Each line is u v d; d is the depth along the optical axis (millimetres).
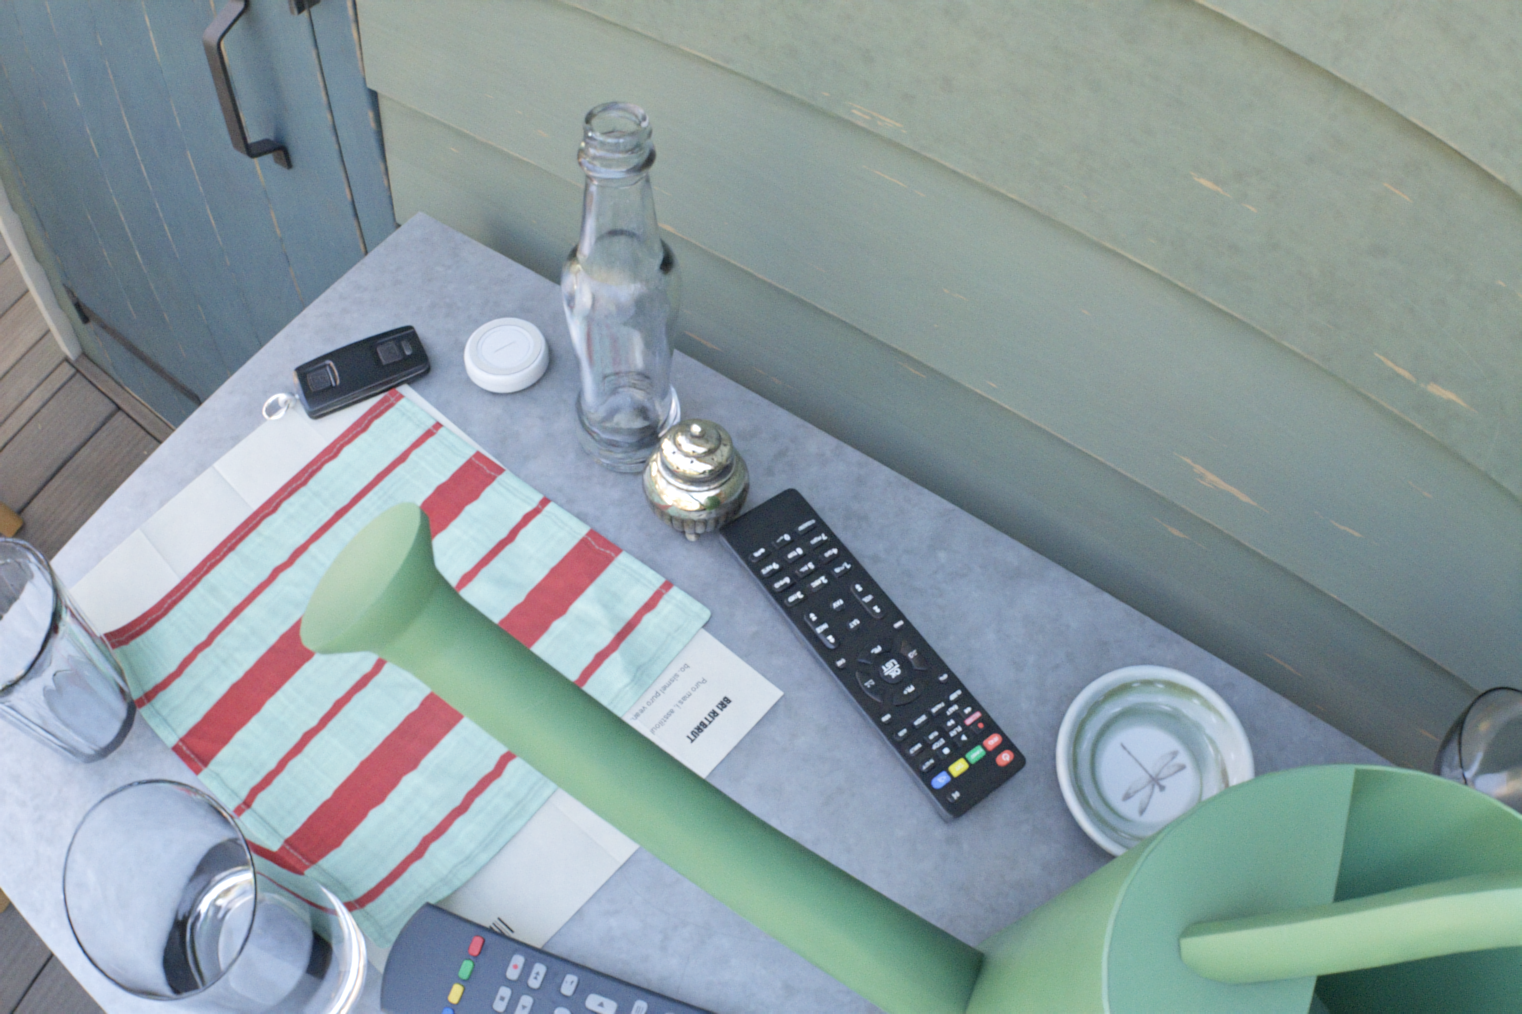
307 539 517
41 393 1637
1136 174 396
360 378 558
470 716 263
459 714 477
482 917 431
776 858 314
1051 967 285
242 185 836
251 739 461
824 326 574
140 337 1367
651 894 444
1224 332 429
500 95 575
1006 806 475
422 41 577
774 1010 421
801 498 531
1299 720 504
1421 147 317
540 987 396
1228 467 474
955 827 468
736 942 436
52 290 1552
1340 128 332
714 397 582
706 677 498
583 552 525
